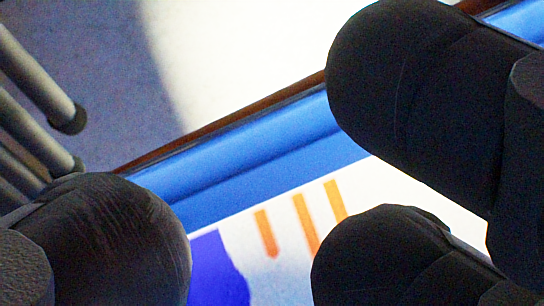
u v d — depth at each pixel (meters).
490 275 0.123
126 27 1.227
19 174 0.925
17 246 0.119
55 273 0.119
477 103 0.108
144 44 1.218
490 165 0.108
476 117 0.108
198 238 0.265
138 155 1.194
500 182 0.108
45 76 0.818
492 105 0.108
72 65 1.235
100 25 1.236
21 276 0.115
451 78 0.111
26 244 0.120
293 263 0.258
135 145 1.198
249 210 0.263
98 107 1.217
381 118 0.116
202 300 0.262
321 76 0.347
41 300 0.113
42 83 0.814
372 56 0.117
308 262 0.257
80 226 0.124
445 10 0.118
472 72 0.110
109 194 0.129
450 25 0.115
